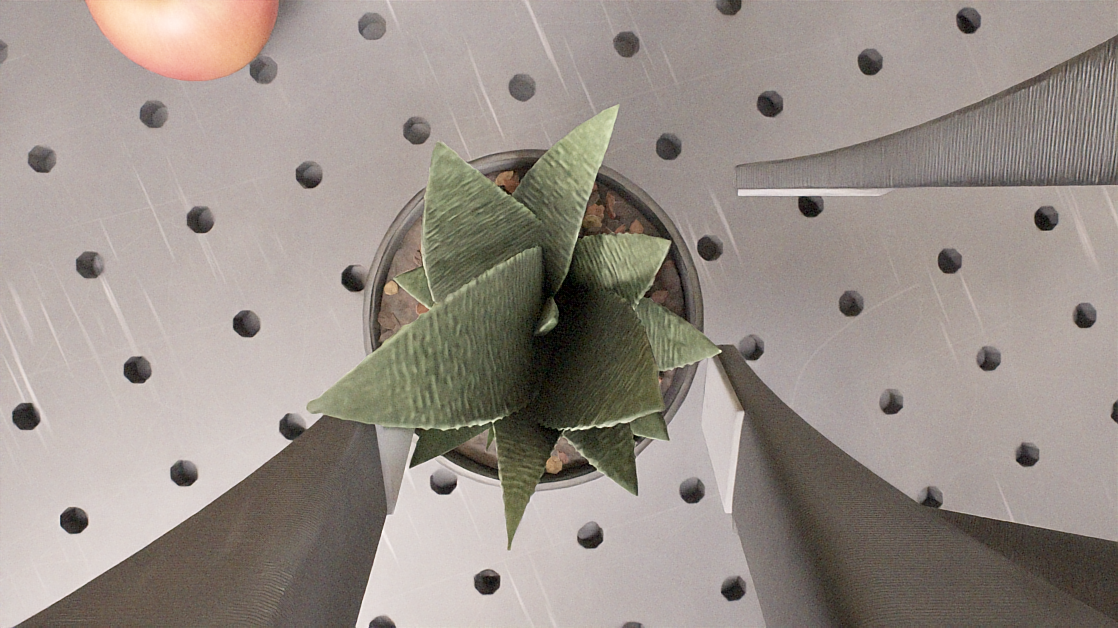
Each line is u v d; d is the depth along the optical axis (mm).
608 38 331
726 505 115
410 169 327
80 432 320
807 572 80
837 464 92
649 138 333
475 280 125
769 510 94
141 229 320
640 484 336
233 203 322
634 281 142
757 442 101
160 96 320
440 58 327
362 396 103
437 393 116
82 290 319
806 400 340
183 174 321
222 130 322
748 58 335
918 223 341
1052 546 112
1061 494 348
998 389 345
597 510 335
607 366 124
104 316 320
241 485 90
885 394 354
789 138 337
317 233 325
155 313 321
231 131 322
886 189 108
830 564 77
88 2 266
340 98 324
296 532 82
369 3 324
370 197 326
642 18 332
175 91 320
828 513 83
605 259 150
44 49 316
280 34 322
